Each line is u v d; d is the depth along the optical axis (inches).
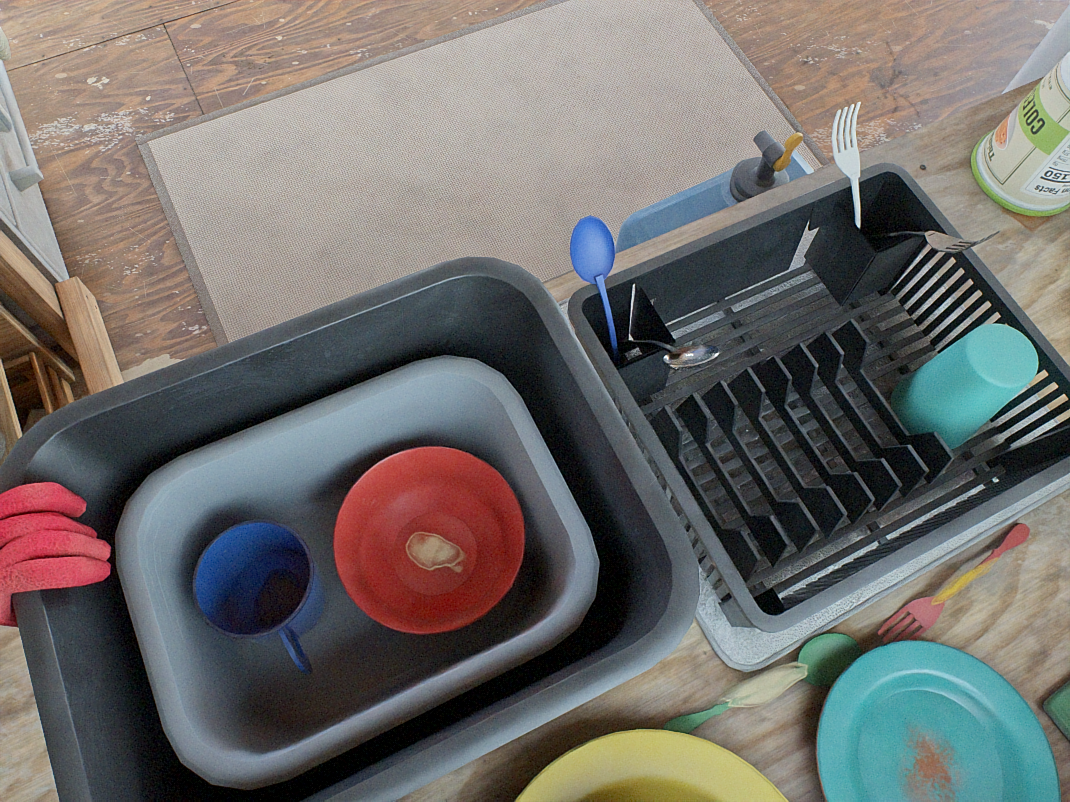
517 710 19.75
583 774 24.31
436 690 21.94
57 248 68.98
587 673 20.15
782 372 28.48
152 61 81.98
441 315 25.71
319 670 26.34
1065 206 34.81
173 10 84.82
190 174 76.41
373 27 84.92
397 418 26.79
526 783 25.48
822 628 27.51
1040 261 34.05
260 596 26.99
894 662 26.48
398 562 27.56
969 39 87.44
